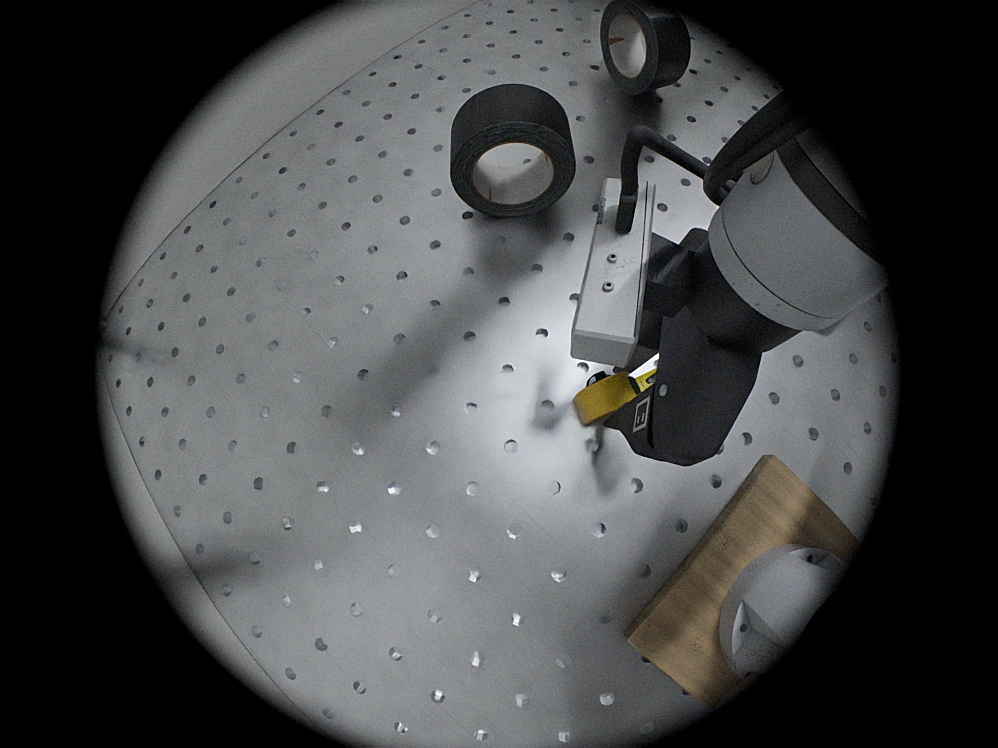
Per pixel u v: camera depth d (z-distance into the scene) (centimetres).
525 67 44.6
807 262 9.0
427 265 37.3
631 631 26.0
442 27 49.3
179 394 35.9
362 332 35.8
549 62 44.6
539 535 29.6
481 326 35.0
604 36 39.1
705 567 26.3
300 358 35.7
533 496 30.5
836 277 8.7
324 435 33.4
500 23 48.3
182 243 41.8
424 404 33.4
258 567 30.5
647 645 25.2
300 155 43.6
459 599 28.7
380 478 31.9
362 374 35.6
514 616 29.1
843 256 8.1
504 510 30.4
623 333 13.0
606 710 25.3
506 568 29.1
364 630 28.5
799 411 30.3
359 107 45.1
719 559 26.4
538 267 36.9
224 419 34.6
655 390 18.2
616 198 15.8
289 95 42.6
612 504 29.8
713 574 26.1
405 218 39.6
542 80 43.6
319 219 40.2
